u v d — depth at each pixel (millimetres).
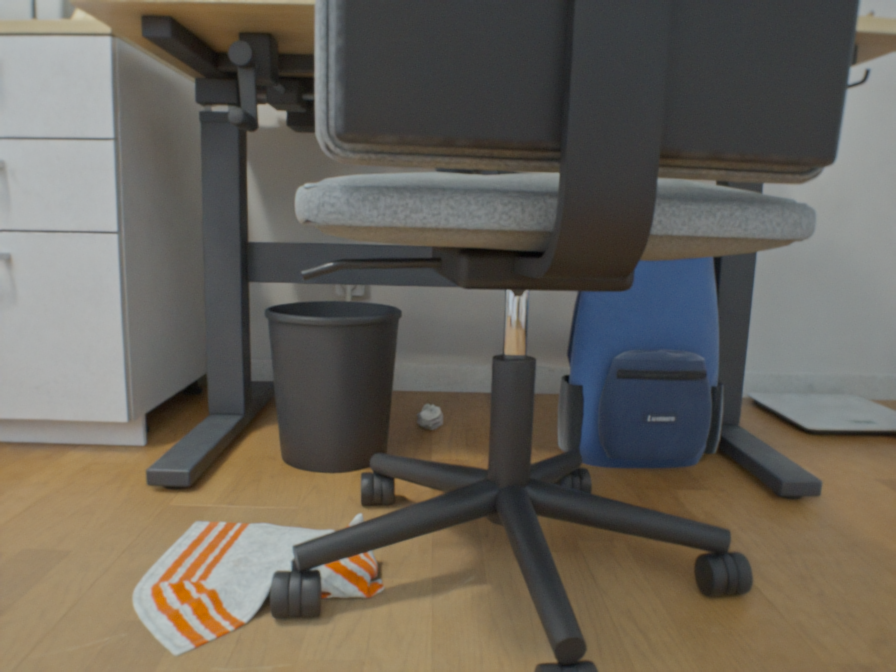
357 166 1625
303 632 688
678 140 501
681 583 805
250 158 1616
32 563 800
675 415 1138
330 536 718
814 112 509
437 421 1377
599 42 460
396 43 459
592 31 458
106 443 1230
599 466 1201
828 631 707
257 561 825
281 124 1604
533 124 485
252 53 939
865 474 1189
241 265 1273
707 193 582
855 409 1550
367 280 1322
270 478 1103
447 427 1413
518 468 783
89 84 1069
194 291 1486
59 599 726
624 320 1155
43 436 1225
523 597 768
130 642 658
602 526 782
